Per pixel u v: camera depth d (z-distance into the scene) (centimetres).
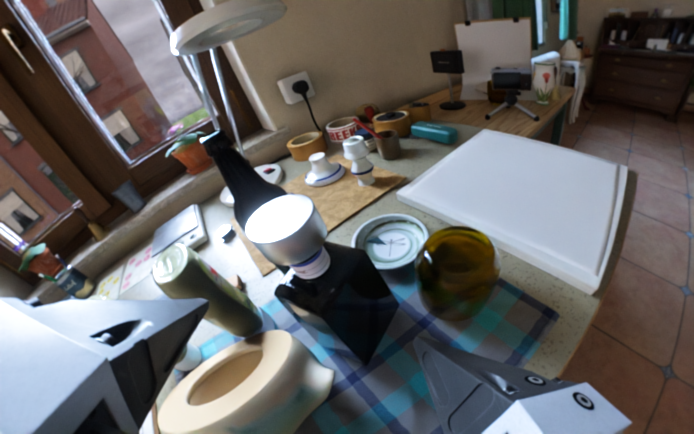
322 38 59.2
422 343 10.2
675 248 61.0
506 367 7.2
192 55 28.5
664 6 87.4
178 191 57.0
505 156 36.4
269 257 12.2
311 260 13.6
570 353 14.5
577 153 31.4
